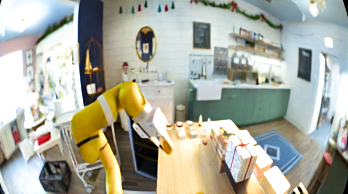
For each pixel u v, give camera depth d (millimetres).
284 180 427
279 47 2670
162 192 633
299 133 1934
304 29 1572
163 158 891
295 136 1902
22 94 1423
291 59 2400
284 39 2598
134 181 1551
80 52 1700
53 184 884
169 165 828
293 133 2032
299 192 238
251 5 2452
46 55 2137
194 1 2483
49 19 1740
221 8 2537
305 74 1821
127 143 2322
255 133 2426
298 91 2180
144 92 2469
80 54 1706
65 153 1698
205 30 2653
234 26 2500
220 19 2607
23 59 1395
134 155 1599
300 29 1750
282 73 2917
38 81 2152
